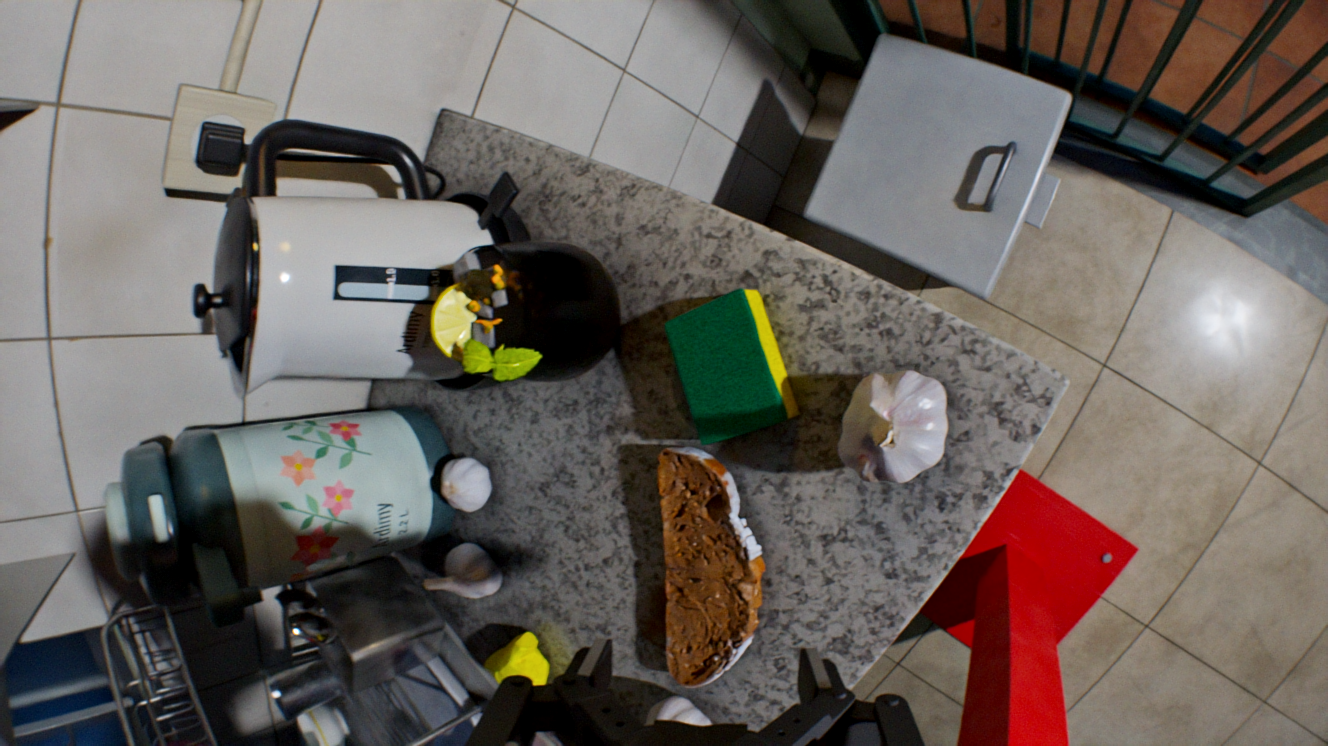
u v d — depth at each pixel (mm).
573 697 160
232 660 561
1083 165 797
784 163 1120
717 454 332
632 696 386
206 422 433
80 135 237
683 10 666
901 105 602
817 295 291
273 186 304
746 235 314
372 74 415
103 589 371
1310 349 551
